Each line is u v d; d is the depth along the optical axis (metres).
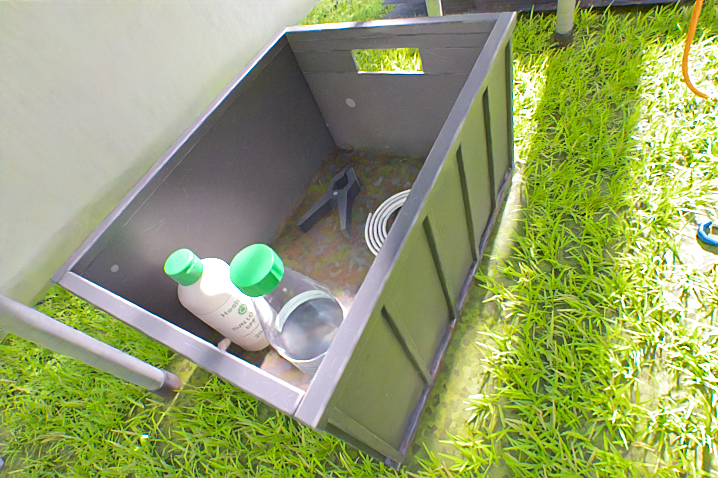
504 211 0.512
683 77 0.493
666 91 0.521
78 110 0.520
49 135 0.500
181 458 0.445
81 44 0.505
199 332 0.494
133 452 0.443
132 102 0.575
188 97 0.646
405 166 0.594
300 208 0.608
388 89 0.513
